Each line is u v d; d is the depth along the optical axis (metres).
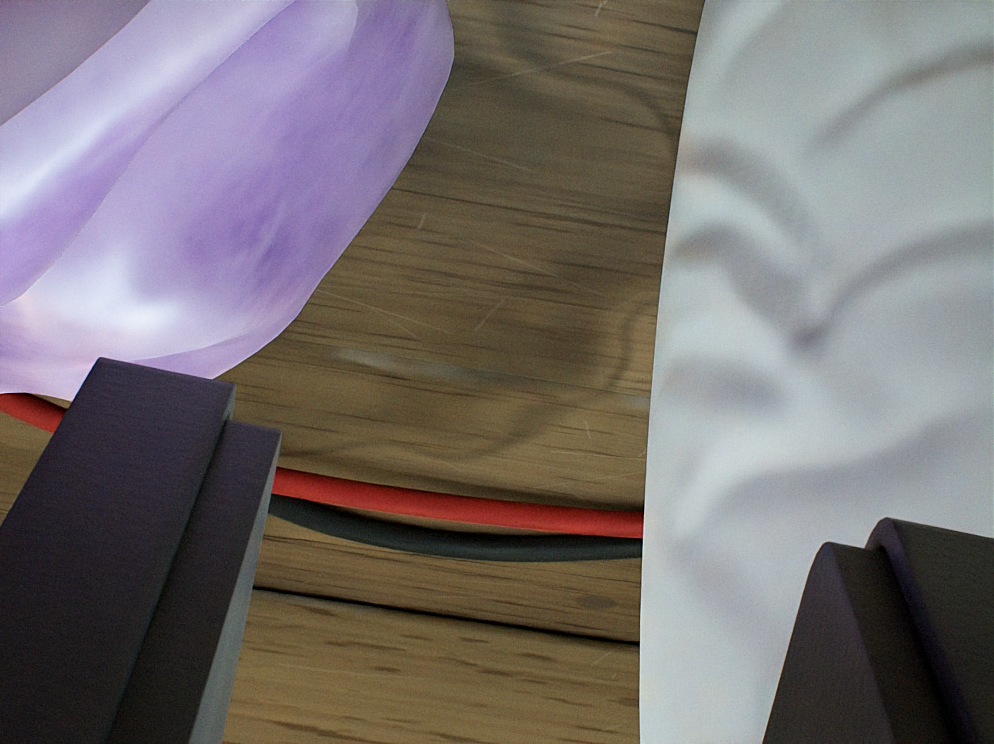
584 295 0.355
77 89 0.145
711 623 0.231
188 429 0.088
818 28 0.242
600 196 0.328
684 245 0.257
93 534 0.077
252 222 0.208
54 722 0.064
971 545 0.093
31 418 0.394
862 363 0.227
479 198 0.331
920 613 0.086
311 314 0.369
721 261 0.246
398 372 0.386
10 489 0.447
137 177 0.193
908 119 0.230
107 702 0.066
